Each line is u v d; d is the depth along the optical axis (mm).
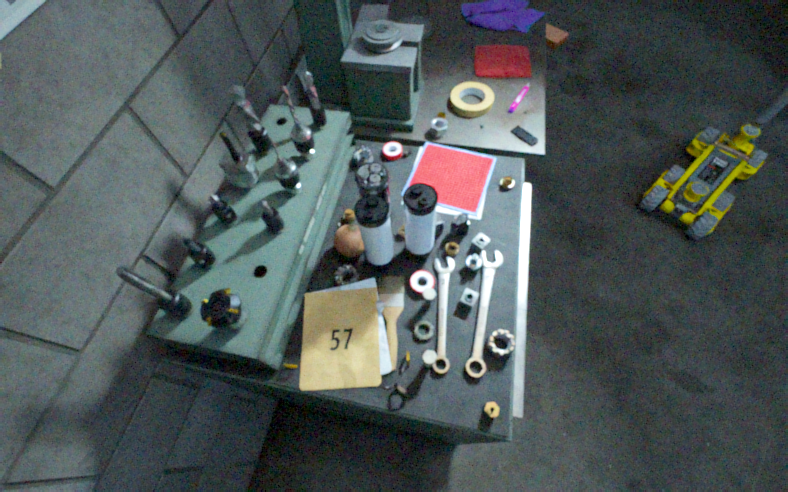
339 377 685
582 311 1651
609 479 1338
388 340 708
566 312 1653
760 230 1796
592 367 1531
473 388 664
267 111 897
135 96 671
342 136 852
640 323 1609
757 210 1852
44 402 591
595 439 1402
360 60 904
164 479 909
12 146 496
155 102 712
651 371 1509
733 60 2419
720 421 1407
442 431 794
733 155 1756
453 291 759
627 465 1355
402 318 737
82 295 626
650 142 2115
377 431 1461
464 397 658
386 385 676
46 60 520
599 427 1421
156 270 780
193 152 834
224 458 1180
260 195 768
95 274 643
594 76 2424
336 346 715
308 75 742
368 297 753
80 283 619
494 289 756
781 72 2335
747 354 1519
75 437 655
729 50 2471
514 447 1405
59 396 614
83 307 631
